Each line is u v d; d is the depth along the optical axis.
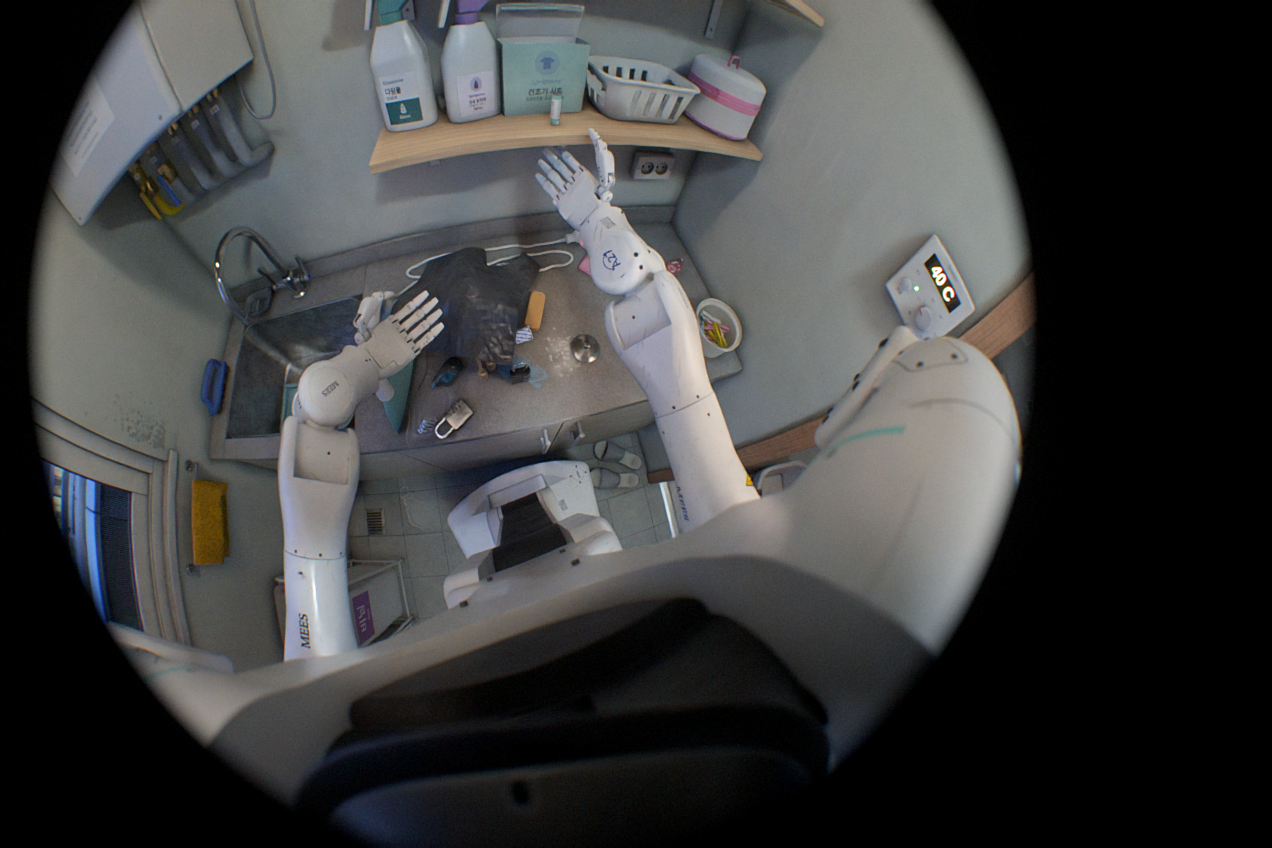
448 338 0.604
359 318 0.403
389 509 1.228
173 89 0.120
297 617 0.176
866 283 0.304
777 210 0.480
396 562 1.043
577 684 0.052
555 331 0.706
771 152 0.447
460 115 0.402
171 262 0.426
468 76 0.350
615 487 1.279
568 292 0.757
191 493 0.395
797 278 0.465
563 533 0.373
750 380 0.649
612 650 0.057
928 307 0.176
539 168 0.681
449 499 1.274
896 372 0.060
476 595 0.167
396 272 0.776
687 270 0.810
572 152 0.656
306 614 0.182
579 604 0.096
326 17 0.272
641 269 0.330
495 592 0.157
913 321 0.207
